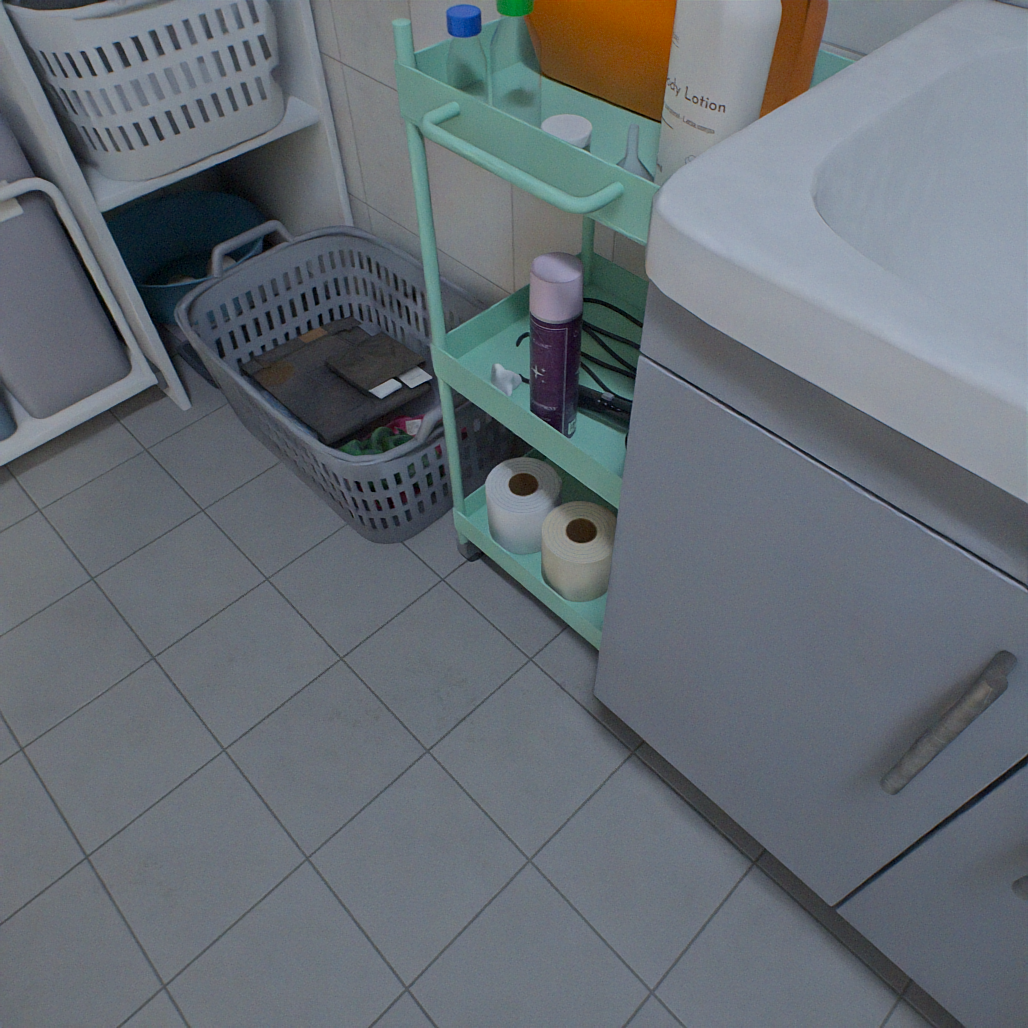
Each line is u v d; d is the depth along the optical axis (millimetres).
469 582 1265
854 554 430
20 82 1054
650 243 404
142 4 1069
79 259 1422
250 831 1032
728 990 914
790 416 407
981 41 491
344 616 1229
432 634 1207
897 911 617
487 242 1284
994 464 321
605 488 829
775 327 363
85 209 1187
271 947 948
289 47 1329
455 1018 901
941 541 382
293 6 1255
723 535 506
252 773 1079
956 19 512
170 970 936
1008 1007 579
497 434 1295
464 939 950
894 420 344
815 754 575
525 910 969
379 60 1222
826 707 531
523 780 1067
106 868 1007
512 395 938
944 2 645
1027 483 316
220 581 1273
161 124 1189
